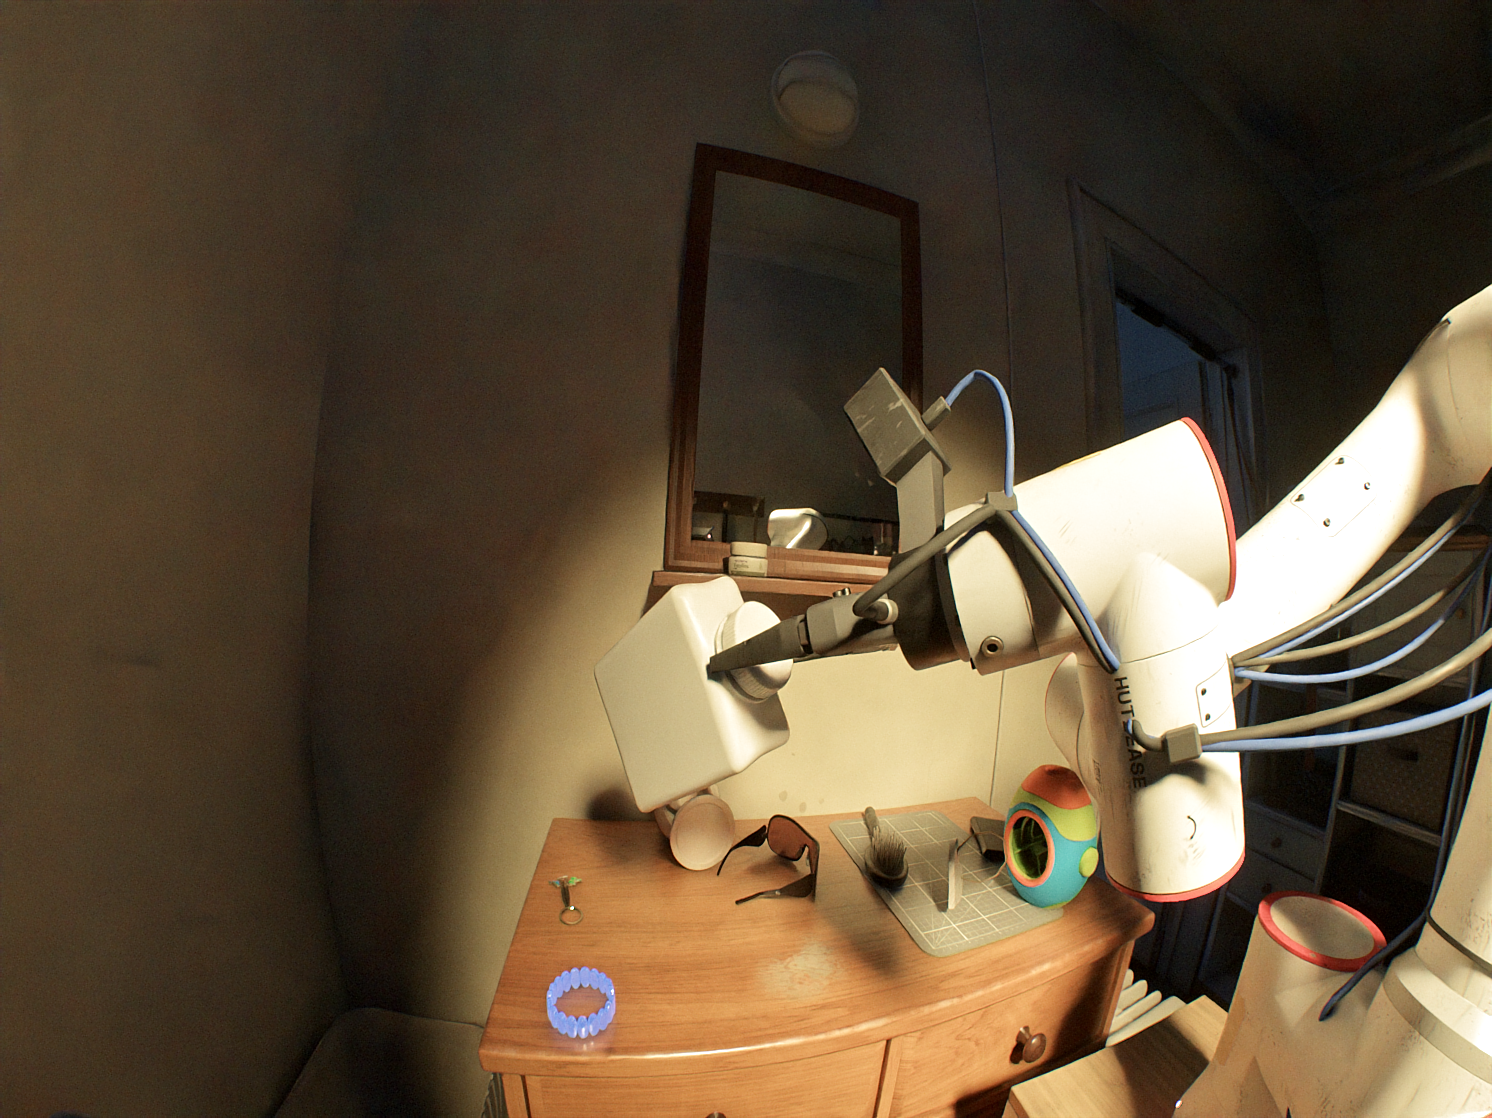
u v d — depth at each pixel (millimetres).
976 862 700
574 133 773
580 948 485
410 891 733
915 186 933
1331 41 771
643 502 823
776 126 861
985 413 974
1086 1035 517
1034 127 1018
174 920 329
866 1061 432
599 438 804
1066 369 1031
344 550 703
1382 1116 88
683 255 827
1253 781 1209
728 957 503
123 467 293
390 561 725
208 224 356
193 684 414
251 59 336
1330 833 862
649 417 822
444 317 734
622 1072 356
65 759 212
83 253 194
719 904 600
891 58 919
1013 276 993
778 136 862
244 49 318
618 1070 355
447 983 747
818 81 786
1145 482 183
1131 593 186
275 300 520
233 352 451
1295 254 1463
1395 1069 94
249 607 532
